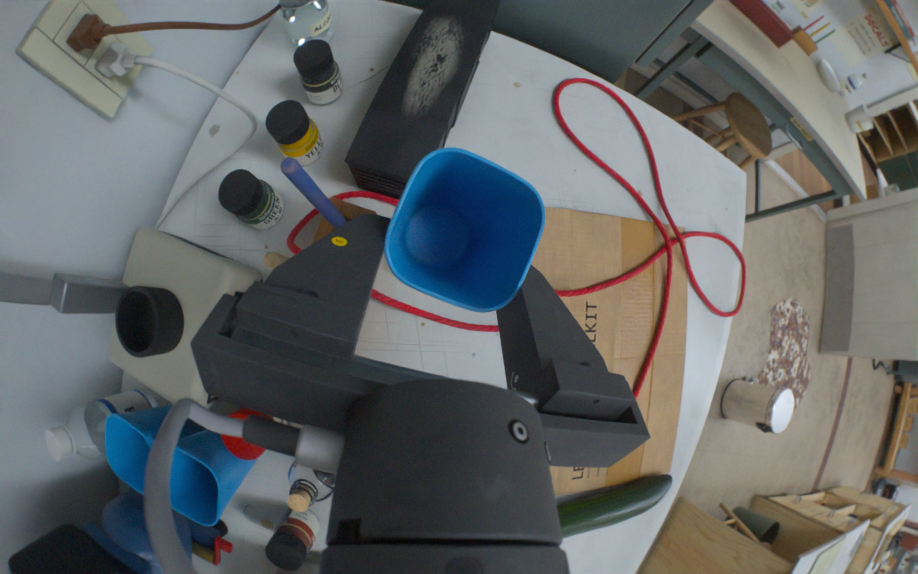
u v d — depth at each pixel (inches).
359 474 2.45
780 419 40.54
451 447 2.50
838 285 56.83
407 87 9.96
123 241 9.22
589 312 12.81
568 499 12.39
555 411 4.27
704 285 14.02
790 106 24.39
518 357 5.29
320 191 6.48
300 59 9.49
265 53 11.80
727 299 14.23
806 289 59.82
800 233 60.66
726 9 23.60
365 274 4.66
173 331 7.53
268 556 8.17
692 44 26.20
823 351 57.93
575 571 12.21
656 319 13.26
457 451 2.47
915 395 64.14
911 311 32.44
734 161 57.68
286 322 3.18
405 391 2.97
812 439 58.69
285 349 3.26
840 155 25.54
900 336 34.69
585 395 4.08
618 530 12.63
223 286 8.50
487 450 2.54
